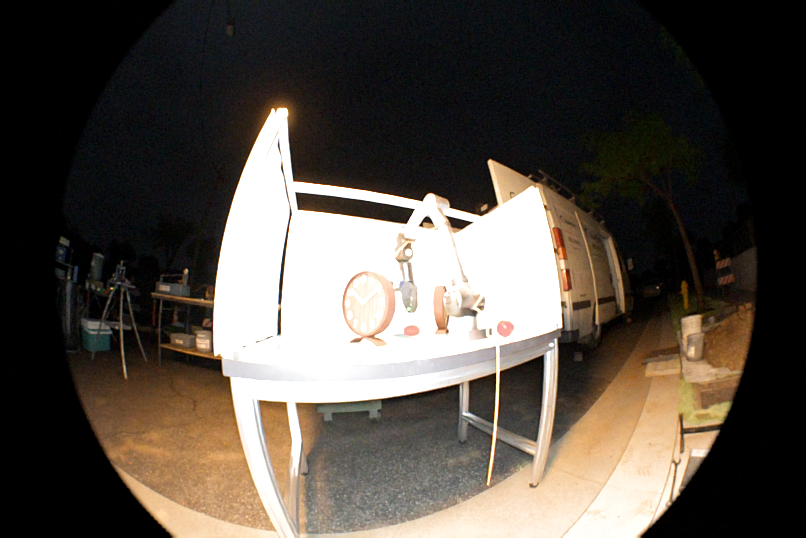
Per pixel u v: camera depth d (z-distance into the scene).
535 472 0.466
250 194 0.313
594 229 3.010
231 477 0.381
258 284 0.521
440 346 0.521
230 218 0.297
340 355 0.402
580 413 0.866
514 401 1.380
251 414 0.240
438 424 1.198
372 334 0.571
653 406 0.465
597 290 2.391
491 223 1.014
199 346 1.463
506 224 0.917
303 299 0.868
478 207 3.916
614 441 0.451
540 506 0.319
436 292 0.900
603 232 3.442
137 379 0.582
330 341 0.635
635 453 0.279
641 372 0.942
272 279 0.680
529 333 0.589
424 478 0.645
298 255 0.900
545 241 0.677
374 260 1.029
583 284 2.200
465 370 0.421
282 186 0.654
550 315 0.667
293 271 0.879
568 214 2.535
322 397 0.301
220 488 0.284
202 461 0.369
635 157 2.332
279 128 0.373
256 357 0.290
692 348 0.507
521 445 0.581
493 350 0.451
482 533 0.280
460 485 0.569
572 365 1.878
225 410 0.936
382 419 1.301
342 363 0.329
